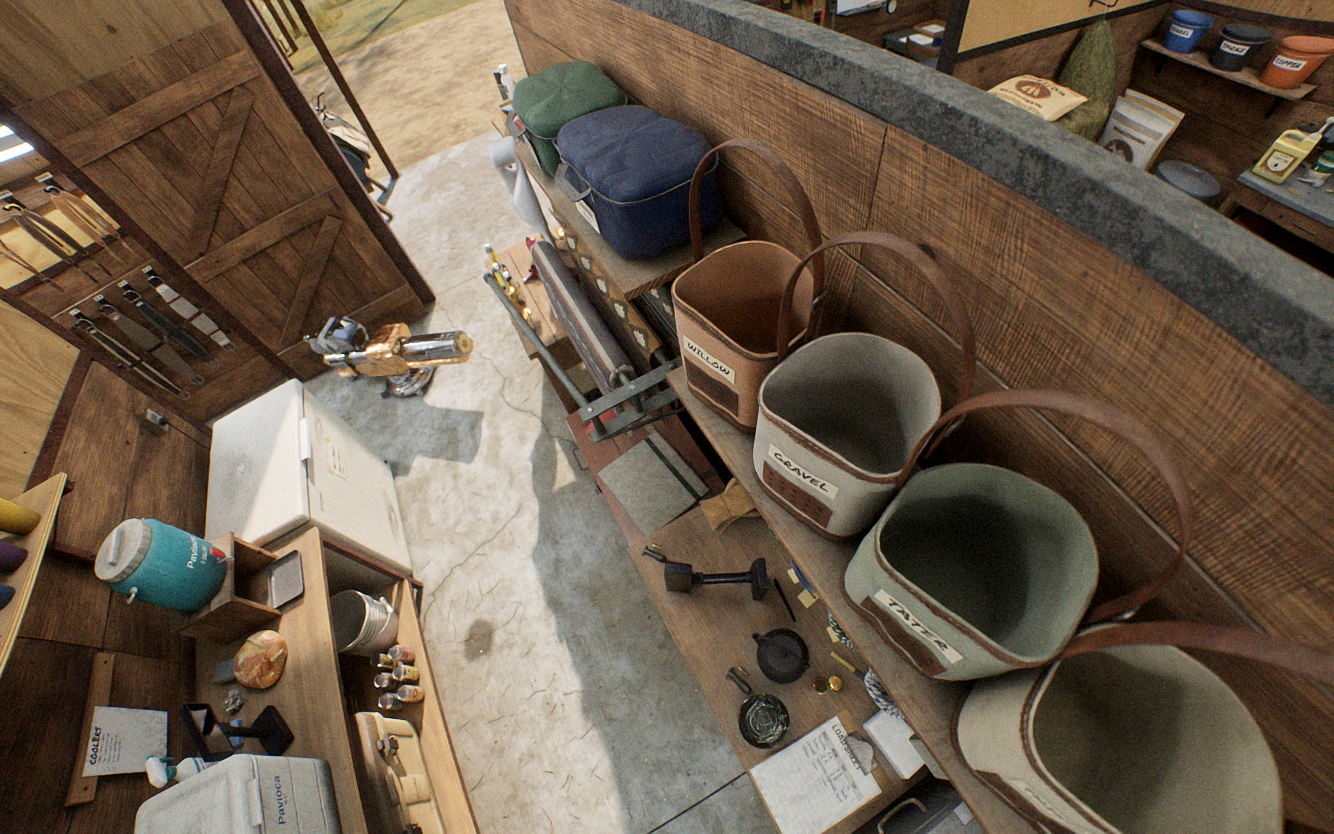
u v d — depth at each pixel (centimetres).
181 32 187.2
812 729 121.9
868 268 71.3
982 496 61.4
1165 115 276.4
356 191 285.8
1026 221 45.1
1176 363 37.3
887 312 72.0
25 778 91.3
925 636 53.3
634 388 122.9
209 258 247.1
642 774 183.8
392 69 763.6
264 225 254.3
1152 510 45.3
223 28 186.9
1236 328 31.3
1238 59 221.3
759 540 153.7
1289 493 31.9
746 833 168.0
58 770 96.5
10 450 118.4
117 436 159.9
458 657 218.0
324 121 393.0
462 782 176.5
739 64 73.3
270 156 235.2
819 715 123.9
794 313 86.8
